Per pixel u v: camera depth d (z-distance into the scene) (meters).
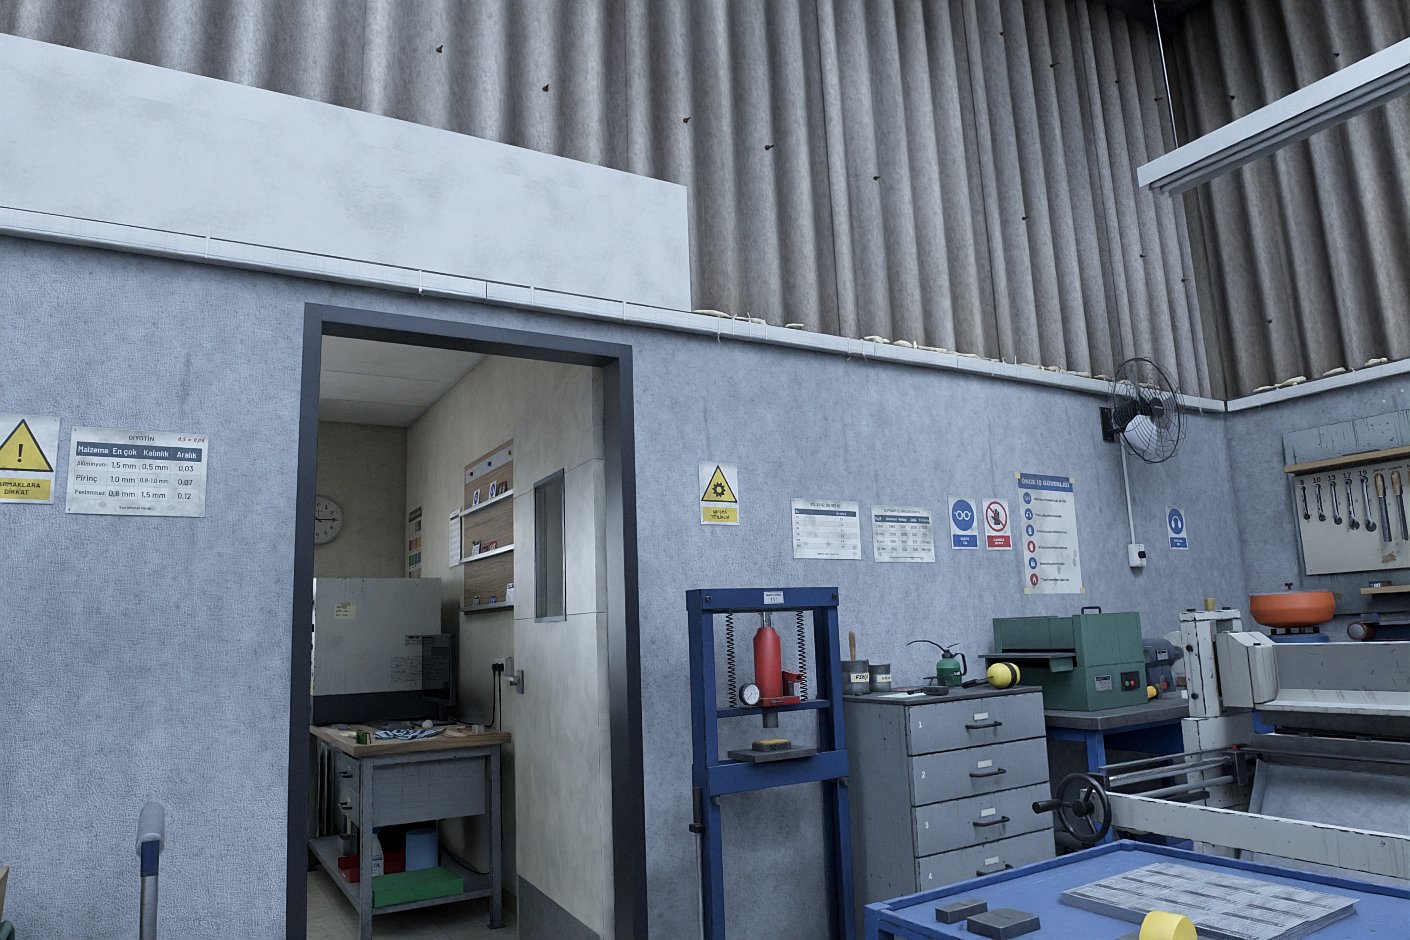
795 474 3.228
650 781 2.758
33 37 2.268
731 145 3.386
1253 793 1.838
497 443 4.465
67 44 2.347
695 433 3.047
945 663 3.238
